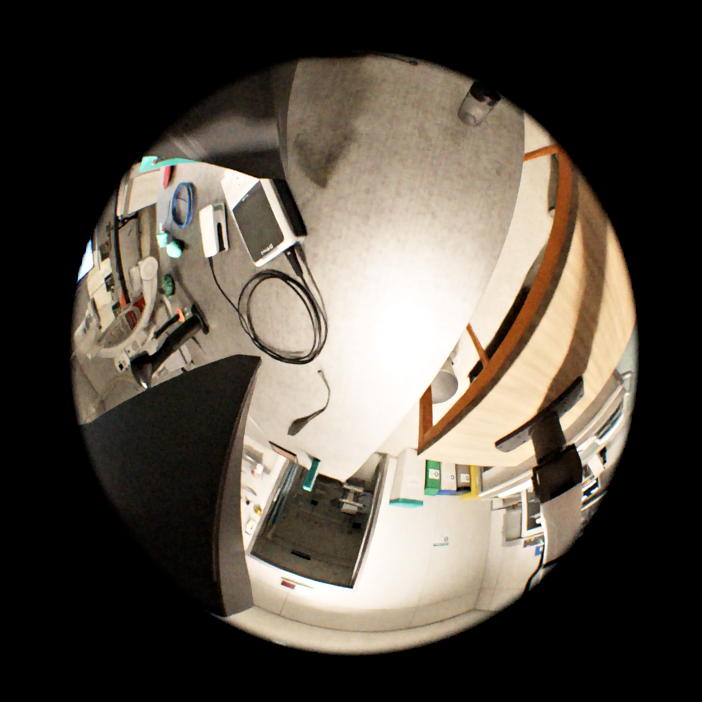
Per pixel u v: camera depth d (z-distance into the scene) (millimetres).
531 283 658
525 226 485
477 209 86
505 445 202
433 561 1112
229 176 80
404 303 157
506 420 180
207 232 124
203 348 334
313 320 186
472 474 1907
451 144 57
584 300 54
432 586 751
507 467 498
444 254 120
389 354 197
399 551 1297
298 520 3974
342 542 3652
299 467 3547
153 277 1273
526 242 538
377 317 174
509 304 806
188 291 229
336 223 128
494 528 1258
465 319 147
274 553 1930
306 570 1673
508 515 1122
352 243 136
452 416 233
